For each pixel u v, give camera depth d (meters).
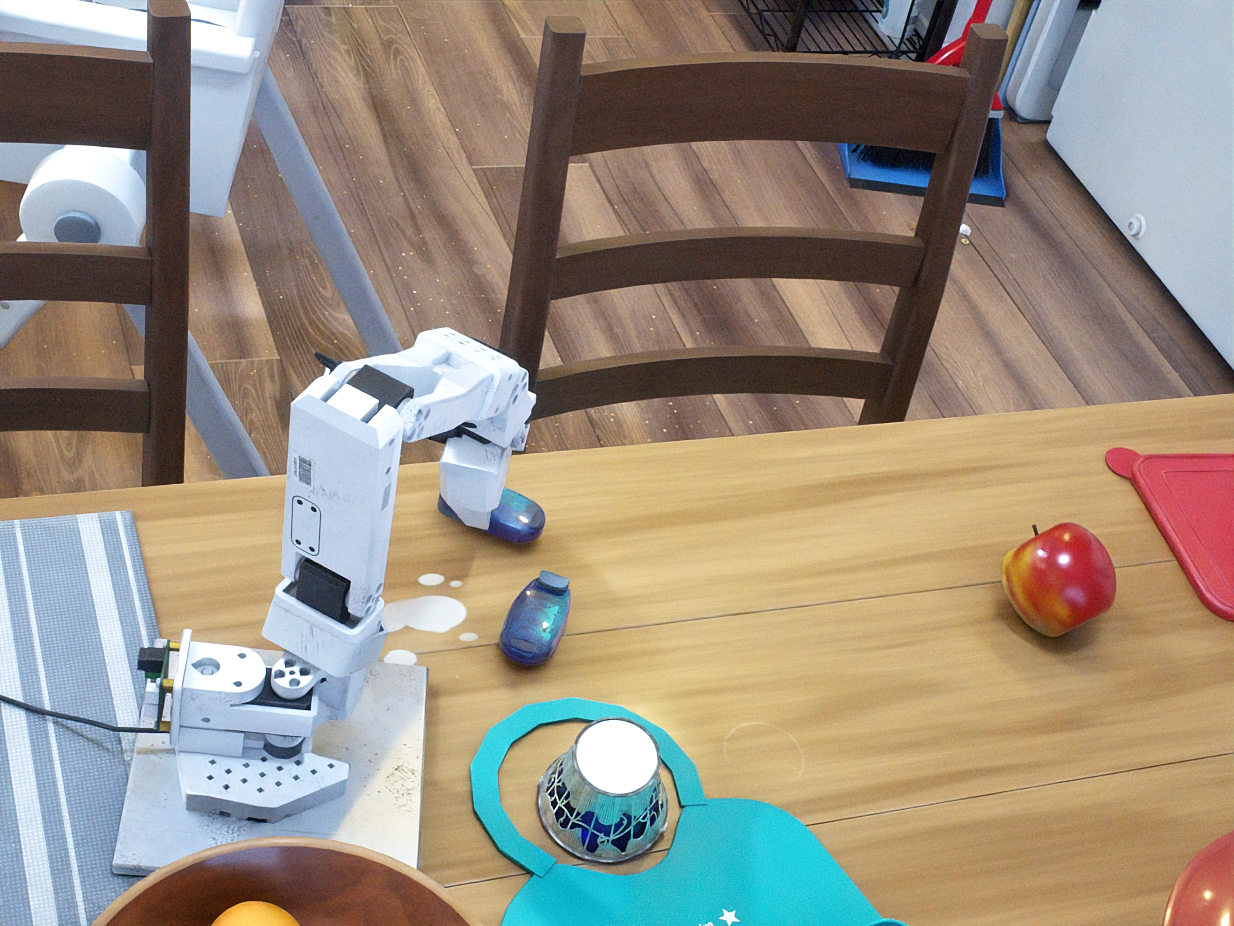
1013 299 2.954
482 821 1.109
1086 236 3.128
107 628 1.159
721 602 1.283
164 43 1.347
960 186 1.629
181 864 0.981
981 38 1.556
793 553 1.332
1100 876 1.176
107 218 1.667
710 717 1.207
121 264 1.438
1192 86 2.917
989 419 1.487
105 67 1.349
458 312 2.659
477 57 3.156
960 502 1.408
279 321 2.569
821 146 3.168
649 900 1.093
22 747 1.085
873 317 2.846
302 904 1.011
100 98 1.365
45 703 1.110
